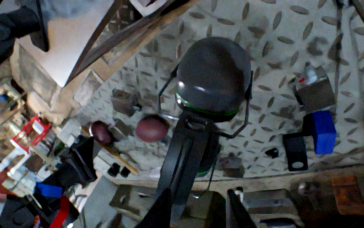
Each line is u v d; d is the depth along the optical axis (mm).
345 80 197
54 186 329
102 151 716
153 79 330
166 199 75
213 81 167
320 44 183
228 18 209
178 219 159
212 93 166
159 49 279
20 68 2315
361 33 156
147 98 373
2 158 3962
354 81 193
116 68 1558
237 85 167
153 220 60
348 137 253
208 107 179
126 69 336
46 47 417
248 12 194
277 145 333
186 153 143
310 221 537
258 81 256
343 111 227
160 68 306
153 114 404
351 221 419
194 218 543
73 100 2300
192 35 244
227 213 77
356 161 280
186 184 145
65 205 337
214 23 220
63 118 2906
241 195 479
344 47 173
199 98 175
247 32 213
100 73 1686
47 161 1961
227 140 376
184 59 184
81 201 956
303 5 163
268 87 256
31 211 273
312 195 395
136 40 1277
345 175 317
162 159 549
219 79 167
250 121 316
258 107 289
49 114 3149
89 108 499
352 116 226
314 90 199
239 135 352
